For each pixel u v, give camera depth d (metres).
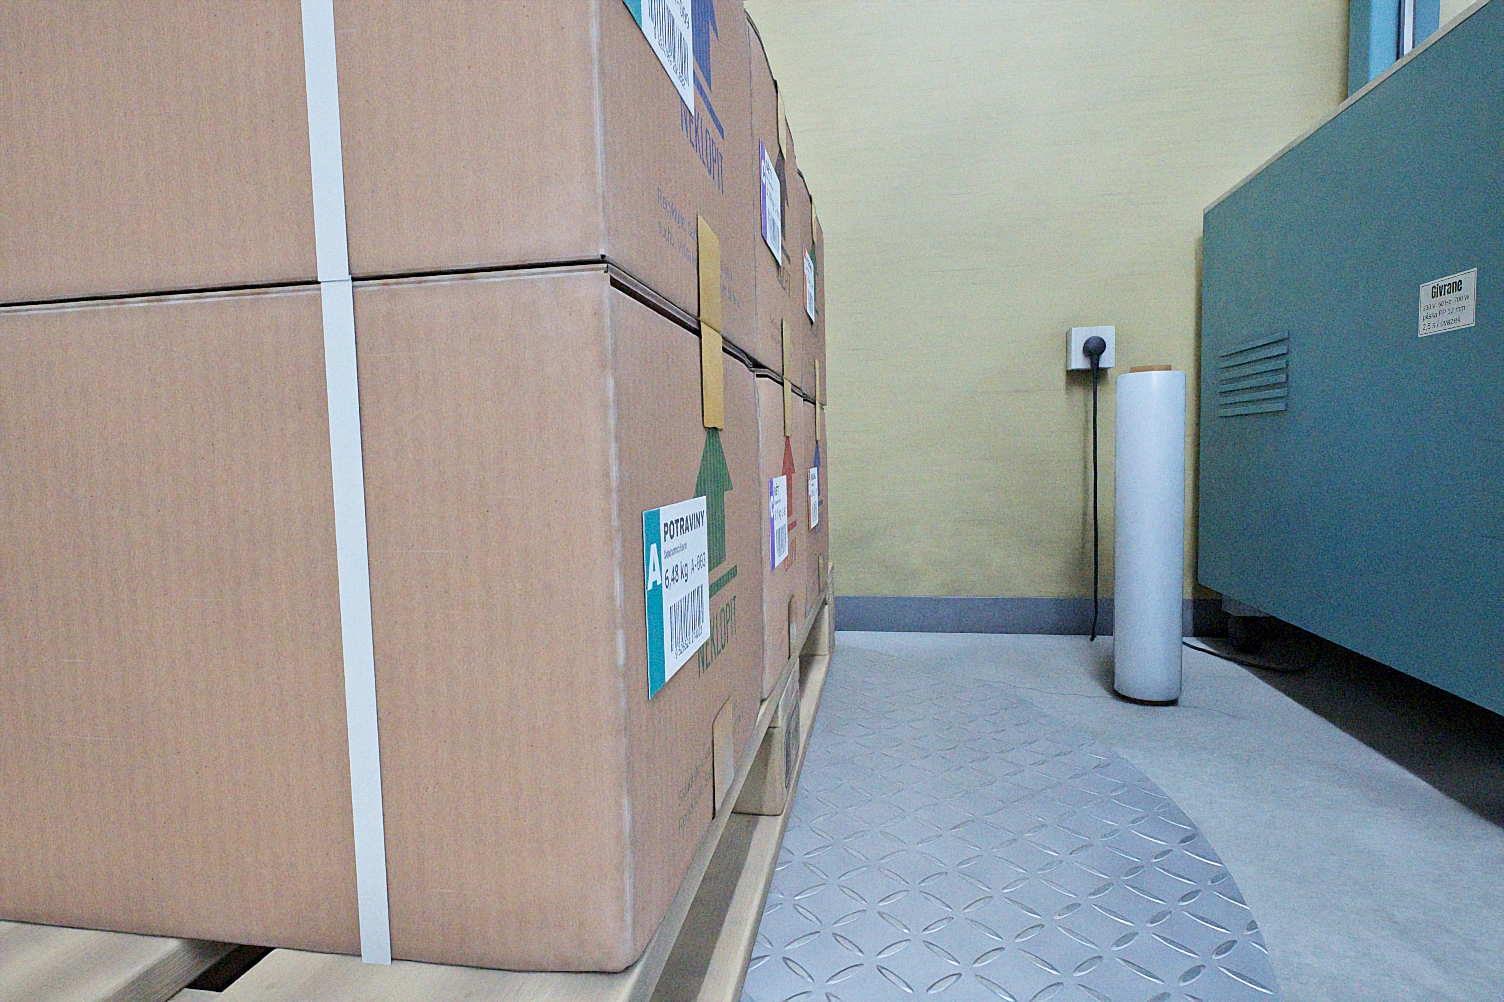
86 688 0.309
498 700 0.277
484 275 0.268
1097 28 1.596
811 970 0.503
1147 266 1.610
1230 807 0.874
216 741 0.300
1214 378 1.495
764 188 0.591
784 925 0.551
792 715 0.737
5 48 0.297
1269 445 1.282
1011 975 0.494
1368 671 1.370
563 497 0.268
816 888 0.597
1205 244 1.530
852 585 1.764
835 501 1.758
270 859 0.299
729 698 0.437
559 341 0.265
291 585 0.289
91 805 0.313
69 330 0.299
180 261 0.288
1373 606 1.011
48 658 0.311
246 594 0.293
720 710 0.416
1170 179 1.591
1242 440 1.380
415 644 0.282
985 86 1.642
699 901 0.544
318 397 0.282
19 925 0.324
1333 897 0.698
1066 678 1.371
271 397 0.286
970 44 1.641
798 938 0.536
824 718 0.975
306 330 0.281
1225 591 1.457
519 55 0.259
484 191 0.265
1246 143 1.562
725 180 0.452
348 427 0.280
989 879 0.604
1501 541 0.799
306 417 0.284
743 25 0.521
